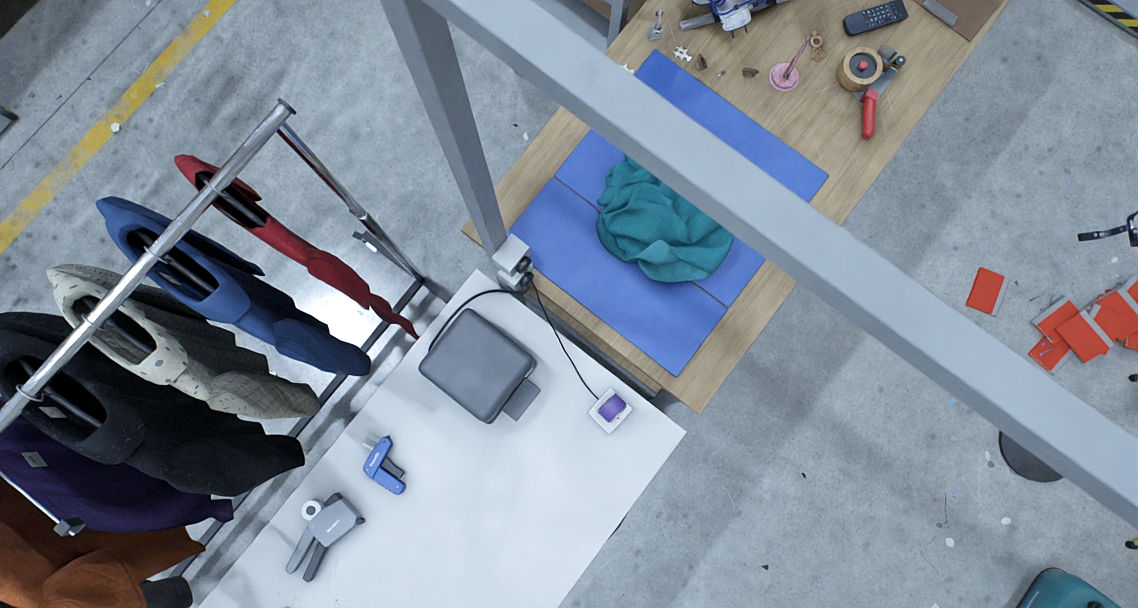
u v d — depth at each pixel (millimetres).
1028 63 3101
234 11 3120
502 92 3075
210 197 1357
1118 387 2908
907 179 3027
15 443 1477
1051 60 3103
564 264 2046
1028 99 3078
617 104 579
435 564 1933
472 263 2969
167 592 1956
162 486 1767
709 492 2842
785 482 2849
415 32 716
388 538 1942
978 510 2837
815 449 2867
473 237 2061
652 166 596
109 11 3116
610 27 2245
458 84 874
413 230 2988
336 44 3102
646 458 1974
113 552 1615
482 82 3081
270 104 3062
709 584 2793
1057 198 3017
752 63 2139
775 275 2049
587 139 2099
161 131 3043
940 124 3062
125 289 1329
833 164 2096
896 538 2821
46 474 1452
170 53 3091
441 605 1918
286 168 3023
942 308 556
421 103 3066
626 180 1978
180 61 3087
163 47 3095
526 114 3062
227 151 3032
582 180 2081
